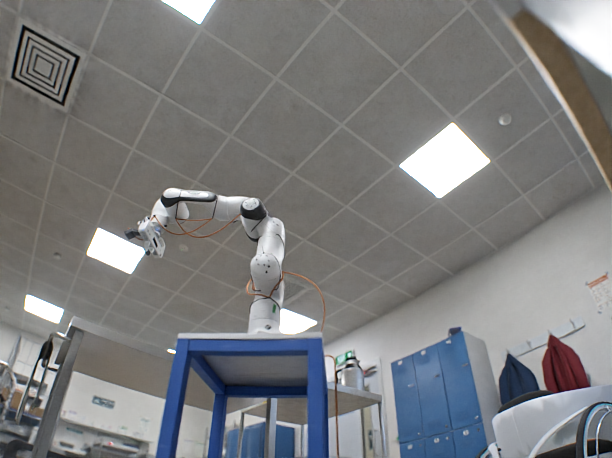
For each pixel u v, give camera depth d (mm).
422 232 3586
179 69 2360
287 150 2884
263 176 3081
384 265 3985
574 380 2522
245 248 3783
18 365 5296
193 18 2100
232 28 2162
